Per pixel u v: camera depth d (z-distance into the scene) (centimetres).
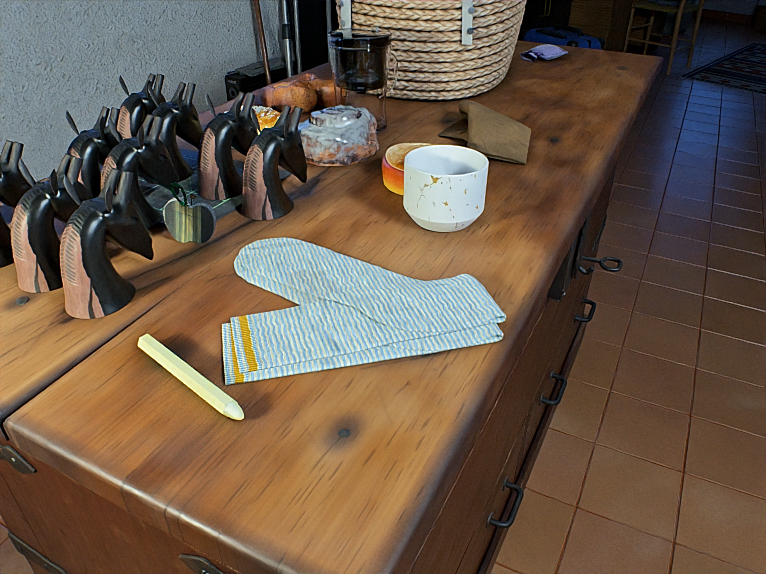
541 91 106.7
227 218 64.2
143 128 60.9
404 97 99.7
